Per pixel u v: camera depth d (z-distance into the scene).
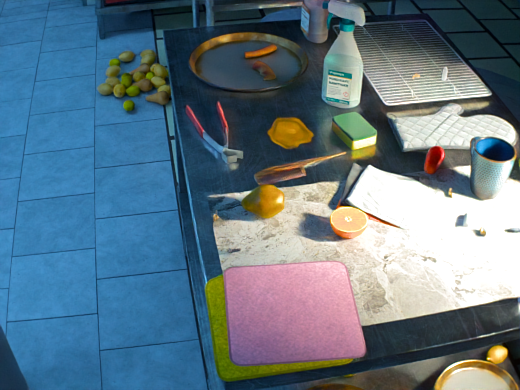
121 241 2.544
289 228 1.306
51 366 2.086
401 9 4.156
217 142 1.516
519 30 4.019
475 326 1.122
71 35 3.836
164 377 2.078
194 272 2.002
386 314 1.144
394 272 1.220
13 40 3.808
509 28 4.031
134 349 2.159
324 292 1.170
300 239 1.284
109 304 2.303
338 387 1.656
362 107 1.635
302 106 1.633
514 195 1.390
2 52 3.696
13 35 3.859
